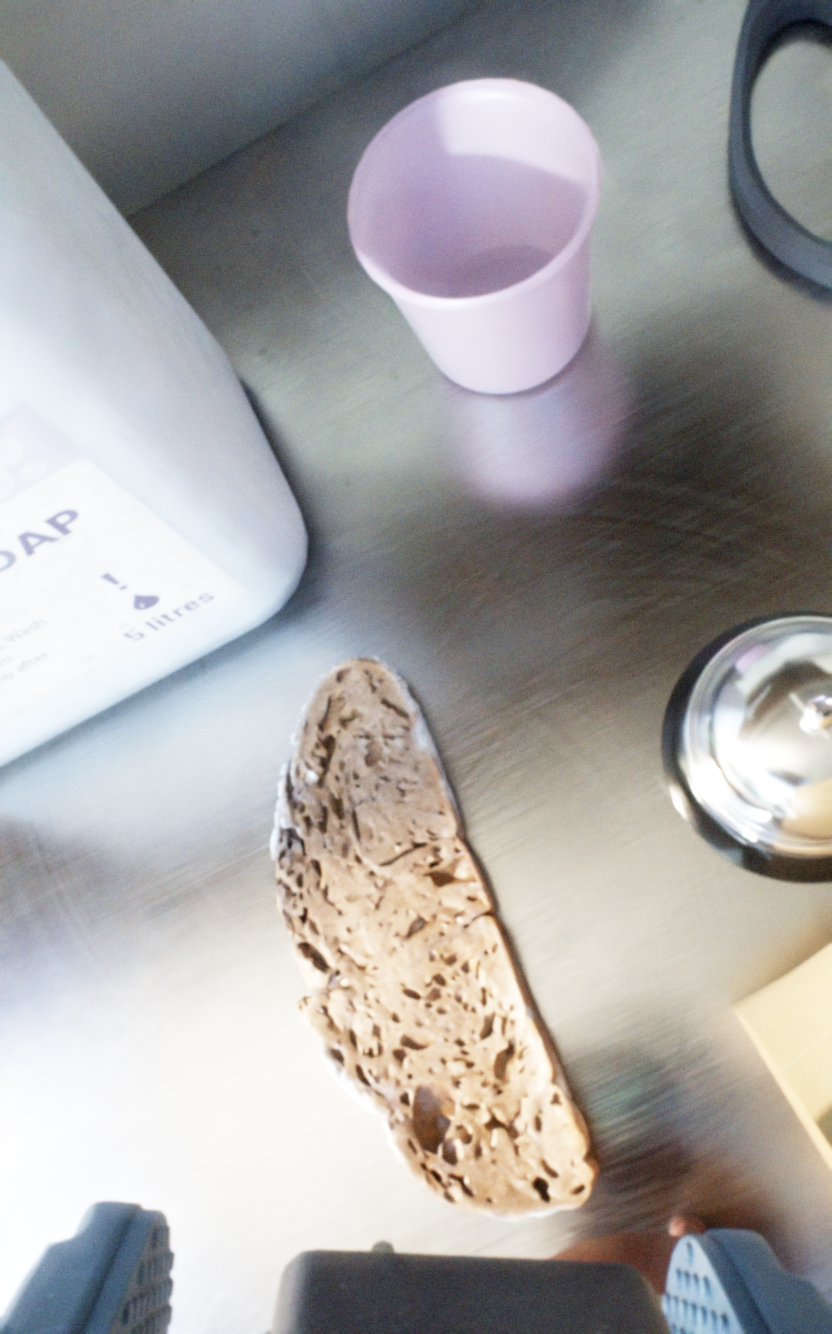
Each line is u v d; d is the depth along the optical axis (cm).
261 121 47.3
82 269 24.6
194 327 36.3
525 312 34.2
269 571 36.9
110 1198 37.3
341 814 37.2
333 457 41.1
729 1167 33.0
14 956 40.0
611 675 36.9
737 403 37.9
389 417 40.9
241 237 44.2
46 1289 13.4
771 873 34.0
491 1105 33.7
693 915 34.7
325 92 47.4
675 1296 16.2
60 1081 38.6
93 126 44.1
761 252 38.8
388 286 33.5
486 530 39.1
